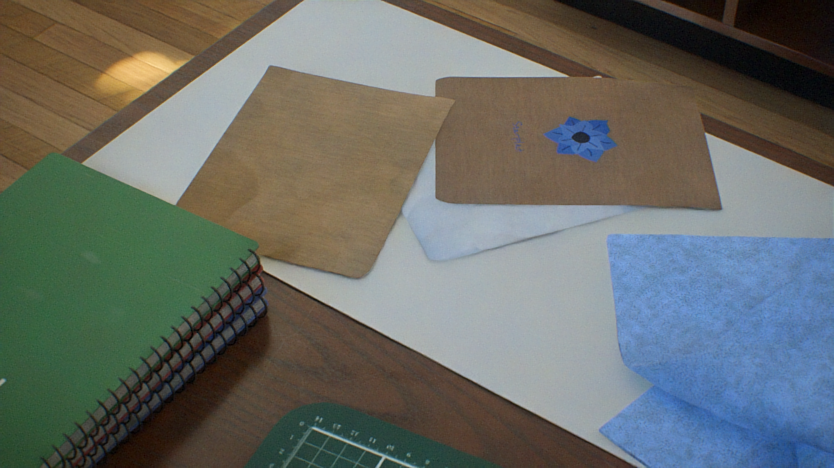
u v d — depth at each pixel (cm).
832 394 67.2
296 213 82.3
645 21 224.1
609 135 87.4
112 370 68.7
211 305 72.2
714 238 80.6
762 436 69.3
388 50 94.4
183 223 76.5
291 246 80.2
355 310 76.8
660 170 85.0
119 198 78.0
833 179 85.1
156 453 69.8
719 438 69.7
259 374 73.6
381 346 75.1
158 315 71.5
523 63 93.3
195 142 87.3
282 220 81.9
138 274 73.6
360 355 74.6
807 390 67.9
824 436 65.8
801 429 66.6
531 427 71.0
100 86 216.2
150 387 69.8
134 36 225.8
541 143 86.8
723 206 83.0
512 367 73.8
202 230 76.1
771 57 213.2
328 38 95.4
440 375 73.6
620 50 223.2
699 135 87.6
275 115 89.0
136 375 68.5
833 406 66.7
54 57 221.9
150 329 70.7
